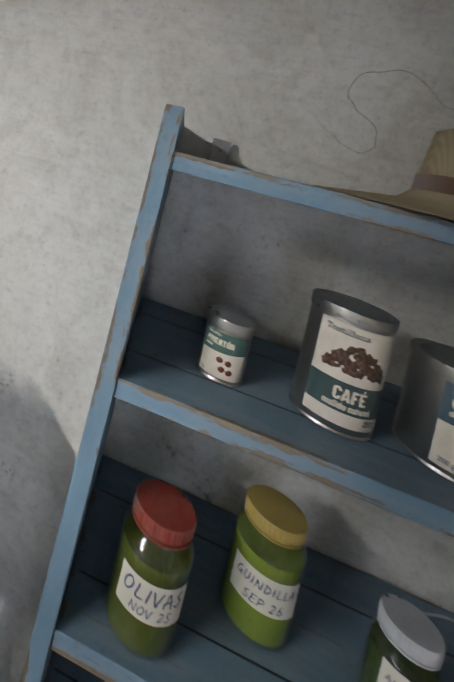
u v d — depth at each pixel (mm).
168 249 778
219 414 471
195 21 802
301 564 536
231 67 780
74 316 808
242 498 716
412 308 682
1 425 823
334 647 542
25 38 881
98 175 820
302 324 717
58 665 690
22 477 805
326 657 528
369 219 446
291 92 752
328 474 435
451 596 640
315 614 578
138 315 686
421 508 415
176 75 802
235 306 744
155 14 821
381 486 424
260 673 493
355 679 512
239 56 778
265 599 519
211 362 544
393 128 711
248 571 533
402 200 471
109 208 810
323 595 608
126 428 768
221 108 777
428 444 476
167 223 782
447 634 597
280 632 520
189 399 485
